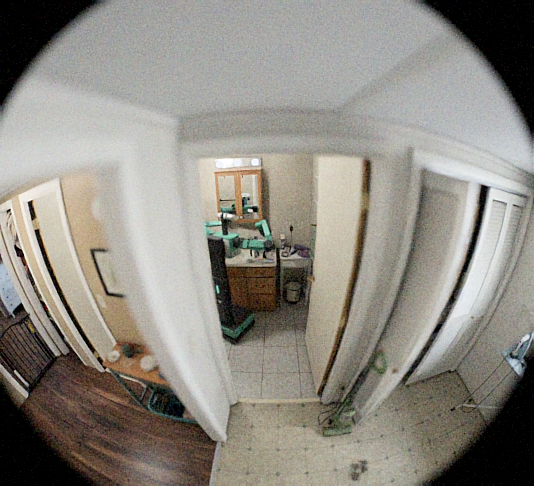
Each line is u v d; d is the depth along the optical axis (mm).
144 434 1150
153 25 144
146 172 570
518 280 818
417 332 803
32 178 193
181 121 734
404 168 754
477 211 1017
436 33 108
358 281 1073
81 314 1535
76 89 224
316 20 163
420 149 708
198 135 767
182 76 336
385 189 790
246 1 129
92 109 290
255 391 1728
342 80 373
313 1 124
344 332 1241
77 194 884
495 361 885
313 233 2230
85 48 131
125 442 1016
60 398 1160
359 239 1012
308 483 824
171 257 767
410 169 752
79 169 317
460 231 562
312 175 2581
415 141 697
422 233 814
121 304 1169
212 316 1127
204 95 490
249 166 2561
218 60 289
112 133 384
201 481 840
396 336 995
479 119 312
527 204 675
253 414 1484
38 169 194
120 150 413
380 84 344
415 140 695
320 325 1693
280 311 2893
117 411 1295
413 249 884
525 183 618
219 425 1115
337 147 743
